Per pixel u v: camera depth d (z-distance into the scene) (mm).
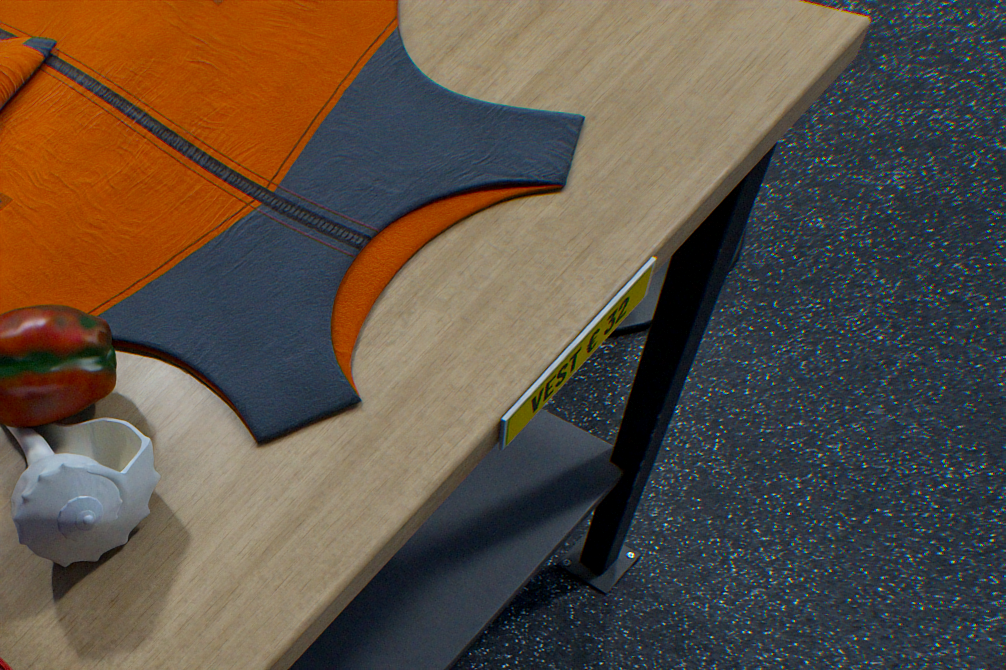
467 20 674
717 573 1212
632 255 554
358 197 627
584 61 626
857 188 1377
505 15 665
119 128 727
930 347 1250
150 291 647
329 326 589
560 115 605
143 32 768
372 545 527
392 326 584
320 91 679
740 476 1254
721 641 1177
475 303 573
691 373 1335
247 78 707
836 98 1449
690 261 747
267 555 544
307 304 602
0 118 777
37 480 514
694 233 723
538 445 1069
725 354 1331
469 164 610
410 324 581
